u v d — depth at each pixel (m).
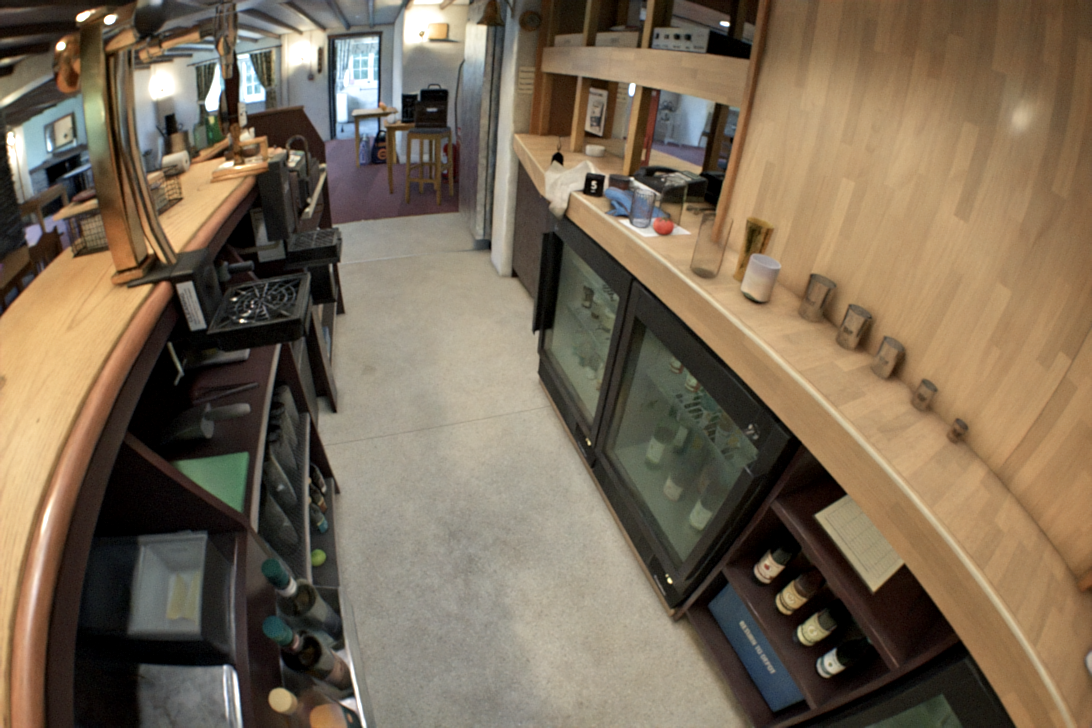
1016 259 0.453
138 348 0.381
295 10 3.242
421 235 3.436
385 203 4.063
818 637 0.742
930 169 0.579
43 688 0.086
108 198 0.378
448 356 2.206
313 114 6.675
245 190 0.854
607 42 1.580
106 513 0.421
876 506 0.553
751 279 0.888
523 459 1.728
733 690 0.943
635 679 1.065
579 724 0.947
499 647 1.121
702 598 1.141
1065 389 0.380
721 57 1.021
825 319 0.896
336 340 2.217
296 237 1.166
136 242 0.446
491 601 1.242
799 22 0.740
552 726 0.938
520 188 2.537
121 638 0.303
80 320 0.376
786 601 0.834
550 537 1.456
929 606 0.580
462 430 1.817
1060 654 0.216
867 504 0.570
